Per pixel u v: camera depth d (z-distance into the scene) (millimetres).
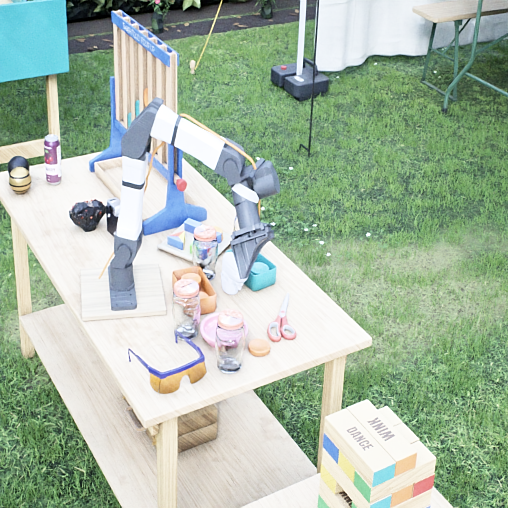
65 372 2963
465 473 2905
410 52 5980
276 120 5252
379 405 3179
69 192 2961
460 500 2819
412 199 4506
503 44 6645
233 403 2876
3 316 3509
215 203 2948
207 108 5351
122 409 2826
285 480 2606
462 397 3239
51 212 2844
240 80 5745
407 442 1926
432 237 4185
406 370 3353
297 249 4044
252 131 5098
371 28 5865
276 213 4314
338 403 2441
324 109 5406
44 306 3579
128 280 2445
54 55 3995
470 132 5248
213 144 2248
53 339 3108
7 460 2866
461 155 4974
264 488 2576
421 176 4708
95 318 2372
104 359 2249
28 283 3187
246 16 6865
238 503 2523
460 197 4550
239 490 2565
